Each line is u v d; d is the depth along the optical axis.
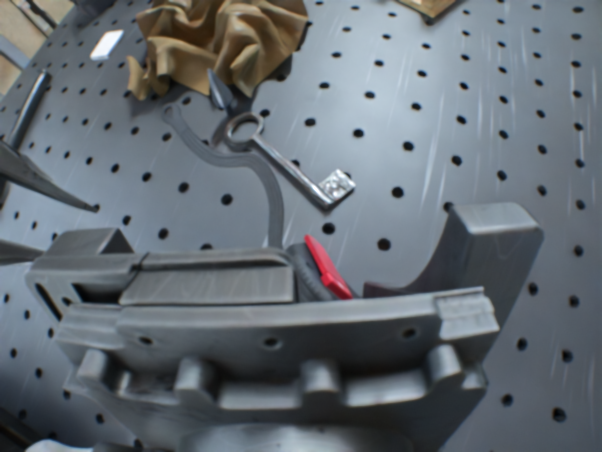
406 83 0.336
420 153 0.309
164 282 0.054
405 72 0.341
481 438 0.220
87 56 0.448
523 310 0.248
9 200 0.378
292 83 0.356
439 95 0.326
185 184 0.341
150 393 0.051
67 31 0.493
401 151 0.312
